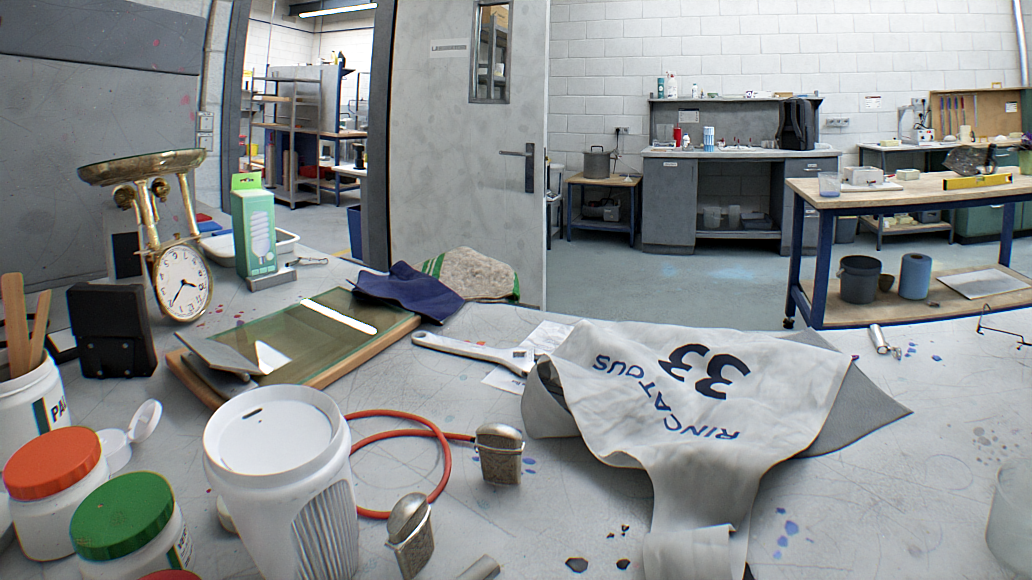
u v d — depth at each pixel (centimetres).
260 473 11.9
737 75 382.1
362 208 259.7
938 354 34.5
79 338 20.7
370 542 16.2
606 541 18.7
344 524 13.8
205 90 111.4
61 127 35.1
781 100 325.2
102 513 8.4
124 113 45.6
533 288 178.5
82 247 35.6
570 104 425.0
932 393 28.3
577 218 373.8
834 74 355.3
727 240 347.8
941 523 14.2
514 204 186.0
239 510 10.4
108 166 30.1
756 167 366.6
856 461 22.8
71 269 33.2
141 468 14.8
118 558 7.2
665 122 392.6
